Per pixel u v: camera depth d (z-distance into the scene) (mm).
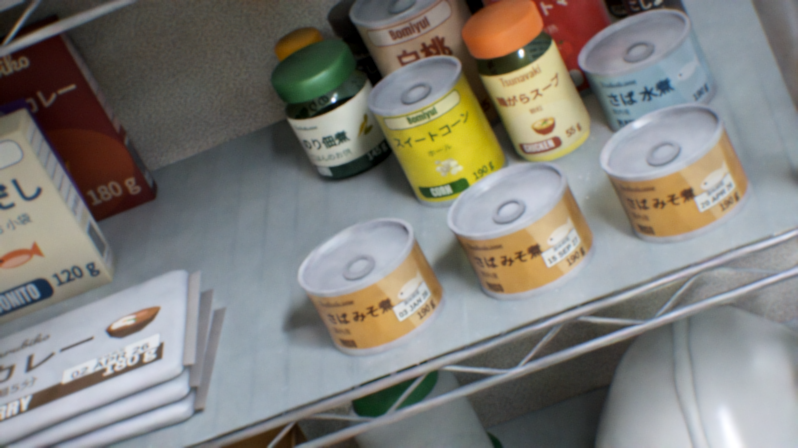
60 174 1600
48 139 1636
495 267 1353
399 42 1533
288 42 1645
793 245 1816
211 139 1763
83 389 1408
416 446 1685
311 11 1708
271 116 1753
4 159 1566
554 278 1353
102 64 1729
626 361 1635
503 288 1362
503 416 1898
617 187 1344
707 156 1319
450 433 1692
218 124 1756
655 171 1317
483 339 1859
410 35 1529
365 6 1572
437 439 1687
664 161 1325
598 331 1856
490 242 1342
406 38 1531
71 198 1602
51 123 1673
